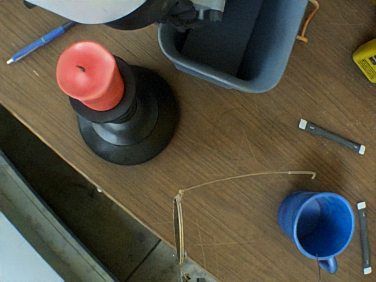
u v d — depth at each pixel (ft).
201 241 1.632
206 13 0.949
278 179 1.667
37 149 4.120
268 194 1.662
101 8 0.608
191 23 1.054
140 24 0.819
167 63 1.635
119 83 0.711
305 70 1.689
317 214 1.667
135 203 1.611
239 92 1.660
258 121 1.665
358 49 1.663
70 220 4.136
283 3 1.325
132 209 1.609
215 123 1.648
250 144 1.659
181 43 1.496
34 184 4.109
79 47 0.613
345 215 1.454
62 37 1.597
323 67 1.698
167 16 0.971
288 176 1.672
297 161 1.677
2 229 3.274
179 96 1.636
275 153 1.669
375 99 1.719
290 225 1.440
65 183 4.141
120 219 4.187
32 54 1.584
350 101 1.706
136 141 1.404
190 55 1.630
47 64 1.589
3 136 4.087
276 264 1.660
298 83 1.685
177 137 1.632
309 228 1.663
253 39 1.558
